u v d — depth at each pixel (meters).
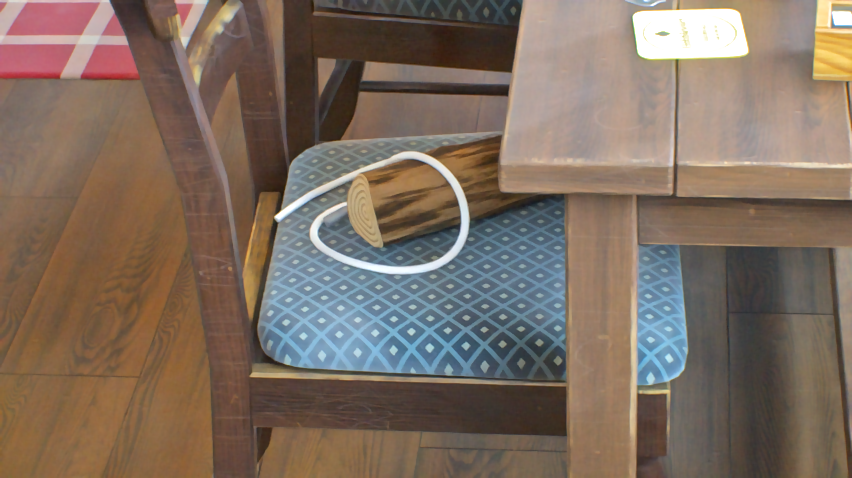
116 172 3.410
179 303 3.092
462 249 2.220
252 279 2.304
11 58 3.739
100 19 3.852
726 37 2.007
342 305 2.150
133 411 2.880
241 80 2.391
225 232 2.083
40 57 3.738
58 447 2.820
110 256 3.204
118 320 3.062
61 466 2.786
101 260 3.196
